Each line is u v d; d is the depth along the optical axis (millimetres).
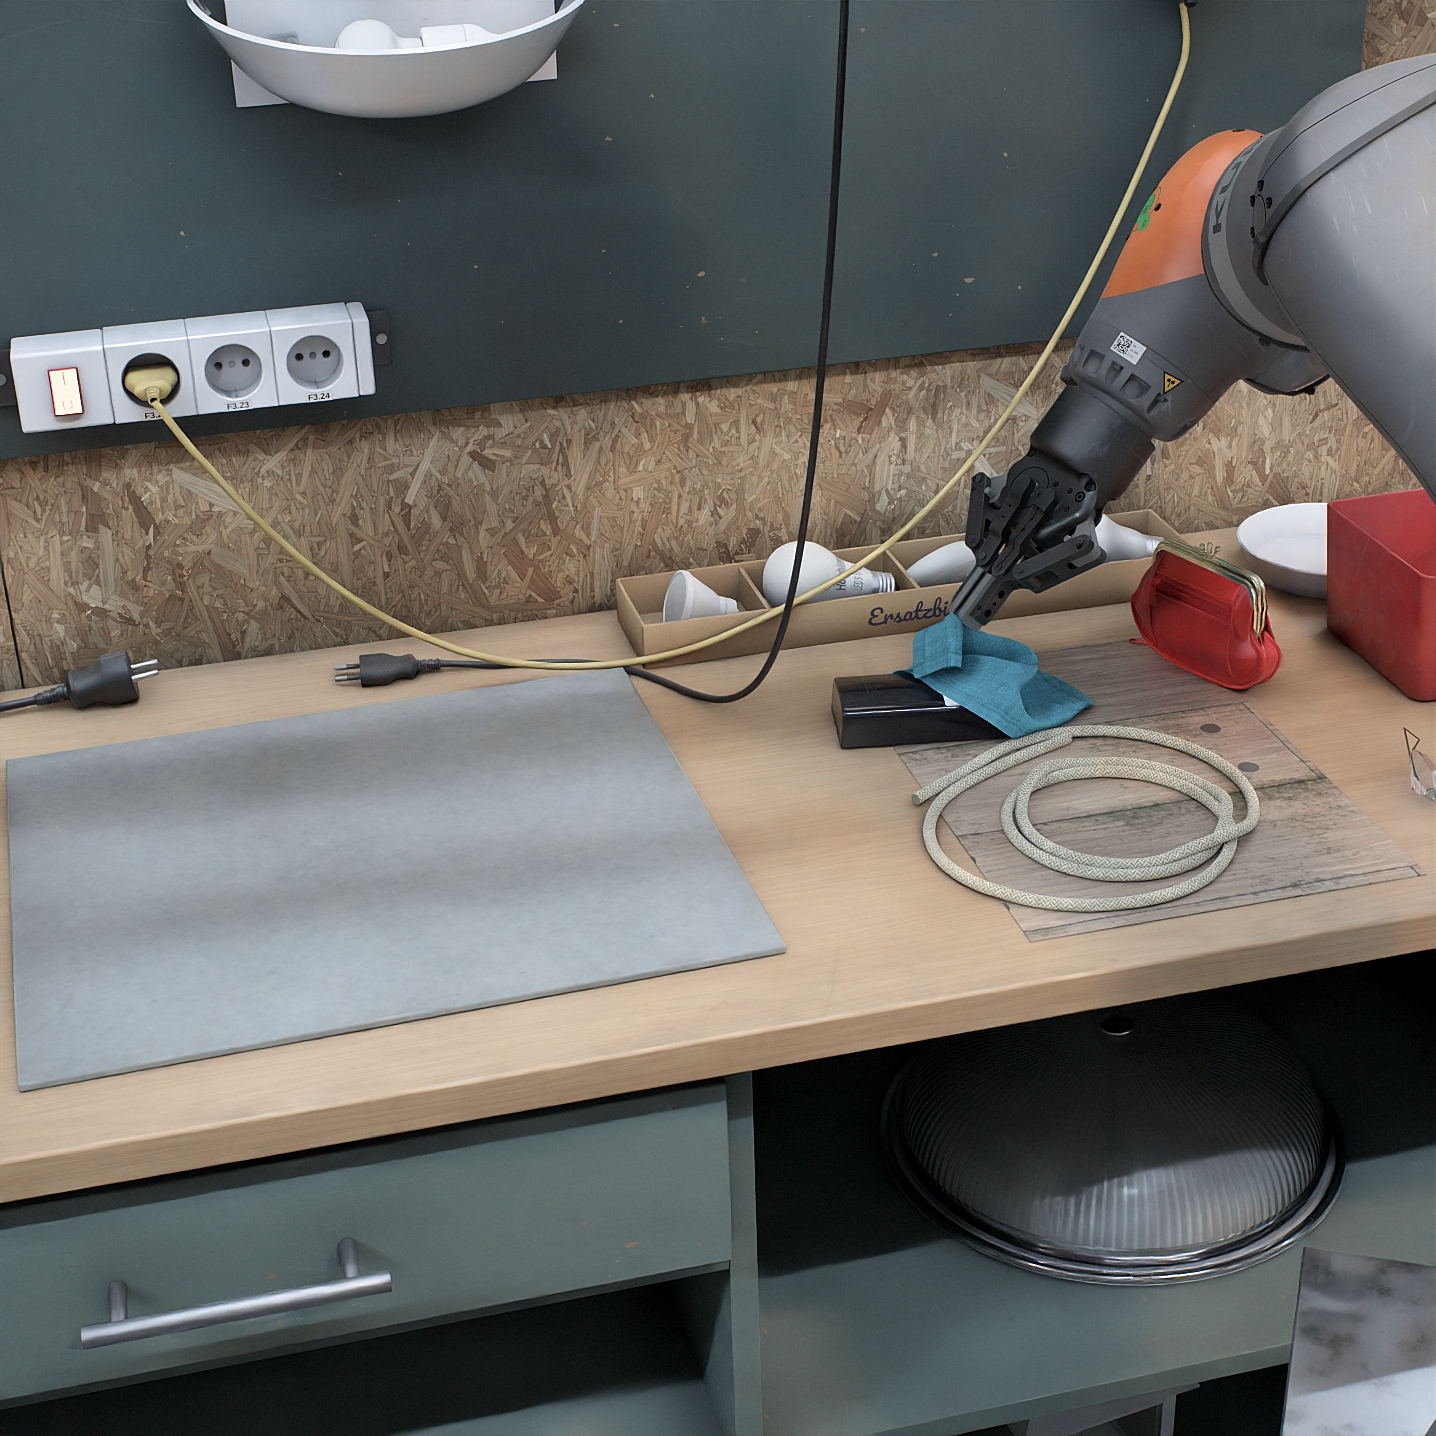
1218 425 1918
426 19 1593
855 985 1362
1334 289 1162
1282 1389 2029
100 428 1669
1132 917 1416
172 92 1583
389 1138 1326
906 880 1464
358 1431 1570
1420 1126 1828
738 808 1552
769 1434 1556
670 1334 1645
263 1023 1335
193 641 1776
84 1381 1340
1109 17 1725
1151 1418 2003
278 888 1467
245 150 1612
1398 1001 1980
